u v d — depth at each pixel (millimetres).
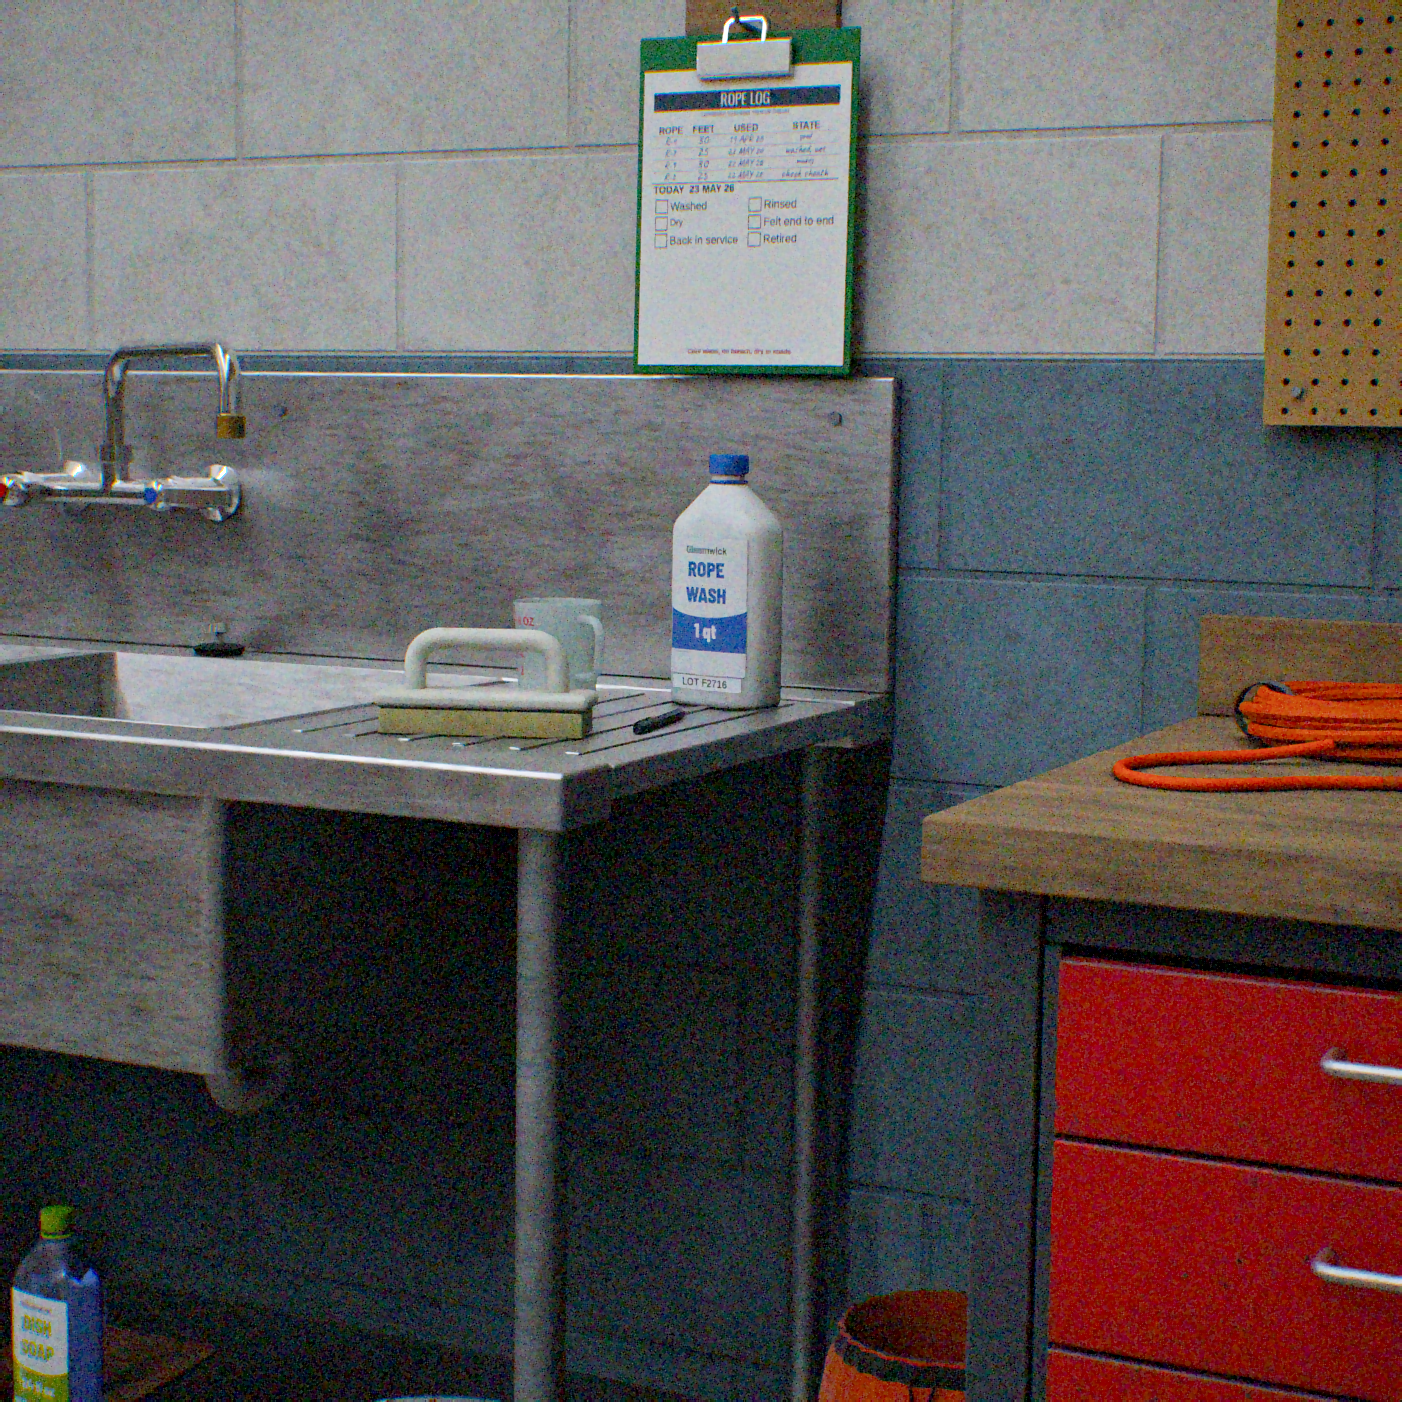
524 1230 1959
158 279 2775
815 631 2445
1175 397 2291
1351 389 2195
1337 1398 1623
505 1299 2702
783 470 2444
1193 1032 1637
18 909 2211
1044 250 2332
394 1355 2654
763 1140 2548
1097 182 2304
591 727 2116
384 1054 2741
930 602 2414
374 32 2624
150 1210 2904
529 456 2566
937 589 2409
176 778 2014
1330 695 2141
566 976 1945
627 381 2509
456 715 2079
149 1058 2167
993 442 2371
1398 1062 1581
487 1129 2691
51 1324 2351
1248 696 2265
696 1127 2580
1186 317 2280
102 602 2823
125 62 2766
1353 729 1969
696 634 2304
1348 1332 1611
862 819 2466
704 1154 2579
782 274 2398
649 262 2458
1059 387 2338
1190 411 2286
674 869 2563
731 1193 2569
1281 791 1822
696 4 2446
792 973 2516
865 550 2414
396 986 2375
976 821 1668
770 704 2298
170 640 2787
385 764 1926
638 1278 2627
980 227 2357
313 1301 2814
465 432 2596
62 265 2831
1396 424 2181
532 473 2566
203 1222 2872
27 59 2825
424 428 2617
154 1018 2159
